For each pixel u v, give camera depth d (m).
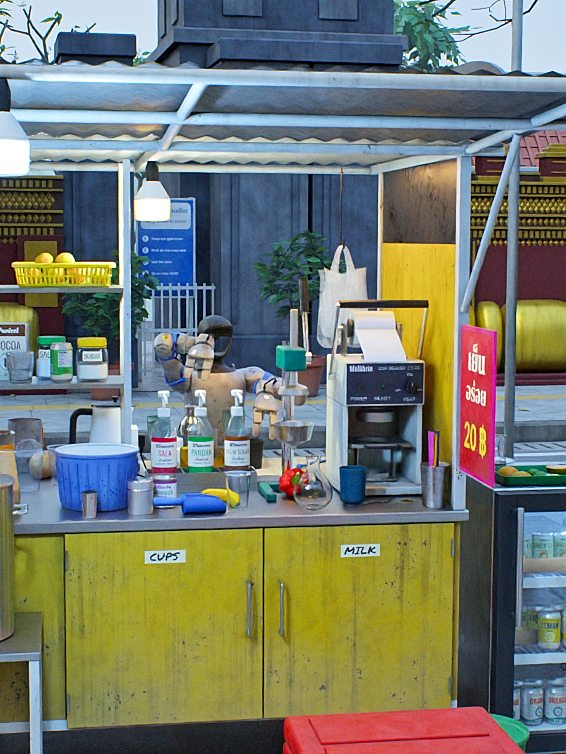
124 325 4.040
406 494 4.094
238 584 3.804
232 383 4.914
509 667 3.993
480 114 3.254
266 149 3.690
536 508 3.959
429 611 3.900
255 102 3.037
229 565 3.795
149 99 3.005
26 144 2.553
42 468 4.351
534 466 4.243
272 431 4.706
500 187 3.479
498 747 2.911
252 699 3.842
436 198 4.067
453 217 3.895
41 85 2.849
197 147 3.659
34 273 4.031
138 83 2.825
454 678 3.948
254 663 3.833
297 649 3.849
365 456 4.334
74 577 3.730
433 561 3.887
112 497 3.846
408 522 3.861
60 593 3.744
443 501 3.924
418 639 3.902
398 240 4.526
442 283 4.014
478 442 3.685
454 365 3.870
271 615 3.828
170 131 3.312
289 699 3.859
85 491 3.759
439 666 3.920
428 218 4.157
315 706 3.873
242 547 3.796
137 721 3.796
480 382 3.662
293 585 3.829
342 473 3.948
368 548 3.853
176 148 3.652
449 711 3.132
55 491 4.152
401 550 3.869
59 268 4.040
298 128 3.524
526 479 4.047
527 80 2.703
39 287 4.042
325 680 3.871
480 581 4.127
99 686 3.770
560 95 2.962
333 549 3.837
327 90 2.892
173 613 3.783
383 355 4.051
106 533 3.733
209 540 3.779
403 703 3.914
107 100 3.051
